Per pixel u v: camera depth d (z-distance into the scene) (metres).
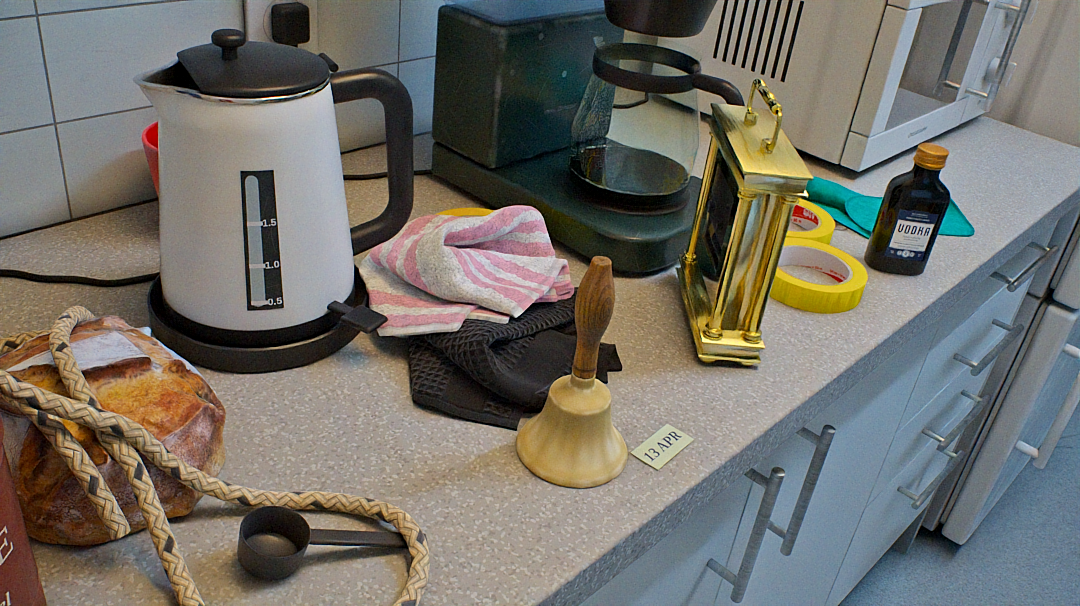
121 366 0.558
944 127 1.340
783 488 0.960
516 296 0.730
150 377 0.571
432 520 0.584
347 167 1.041
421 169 1.059
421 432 0.657
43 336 0.603
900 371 1.114
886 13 1.075
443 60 0.956
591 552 0.575
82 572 0.517
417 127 1.145
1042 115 1.483
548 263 0.787
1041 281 1.566
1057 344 1.580
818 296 0.860
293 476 0.604
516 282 0.761
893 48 1.082
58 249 0.819
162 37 0.855
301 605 0.515
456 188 1.024
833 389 0.790
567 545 0.577
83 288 0.769
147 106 0.874
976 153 1.328
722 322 0.773
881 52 1.094
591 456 0.626
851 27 1.111
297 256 0.677
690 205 0.941
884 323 0.865
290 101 0.629
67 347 0.547
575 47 0.969
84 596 0.503
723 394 0.737
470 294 0.724
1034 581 1.833
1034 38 1.455
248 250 0.657
